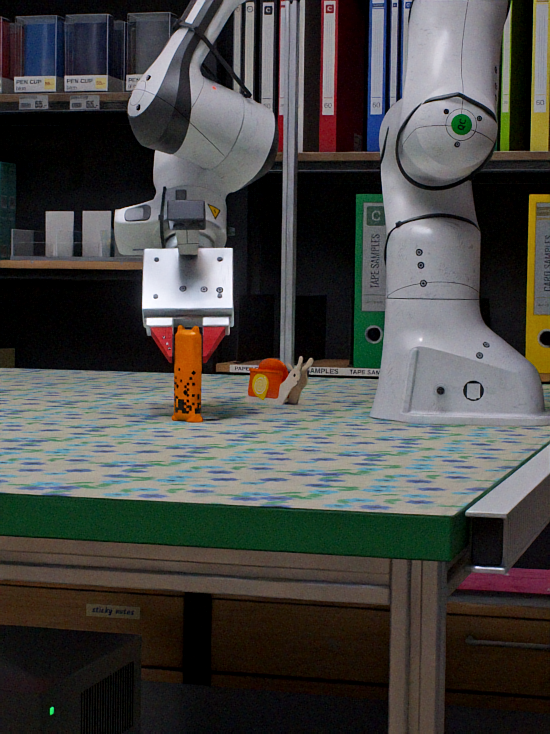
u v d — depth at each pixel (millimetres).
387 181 2021
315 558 1207
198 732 2592
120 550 1246
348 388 2548
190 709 2730
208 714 2701
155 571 1243
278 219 3481
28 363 3552
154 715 2689
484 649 3091
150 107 1903
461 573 1279
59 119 3490
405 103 1927
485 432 1828
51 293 3532
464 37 1932
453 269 1953
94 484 1316
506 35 3043
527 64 3336
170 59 1917
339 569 1202
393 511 1186
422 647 1189
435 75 1908
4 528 1259
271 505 1208
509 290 3365
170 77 1904
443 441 1717
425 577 1186
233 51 3190
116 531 1235
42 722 2177
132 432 1766
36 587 3318
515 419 1915
